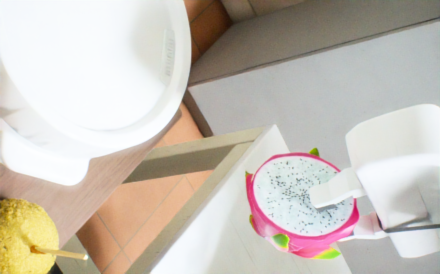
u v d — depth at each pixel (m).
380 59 1.688
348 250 2.095
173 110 0.668
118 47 0.643
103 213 1.863
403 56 1.655
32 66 0.574
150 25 0.676
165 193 2.031
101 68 0.625
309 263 1.115
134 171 1.268
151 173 1.248
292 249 0.634
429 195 0.616
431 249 0.701
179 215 0.987
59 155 0.620
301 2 2.184
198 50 2.218
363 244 2.053
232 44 2.166
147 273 0.883
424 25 1.588
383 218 0.638
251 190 0.646
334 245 1.171
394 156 0.554
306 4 2.141
